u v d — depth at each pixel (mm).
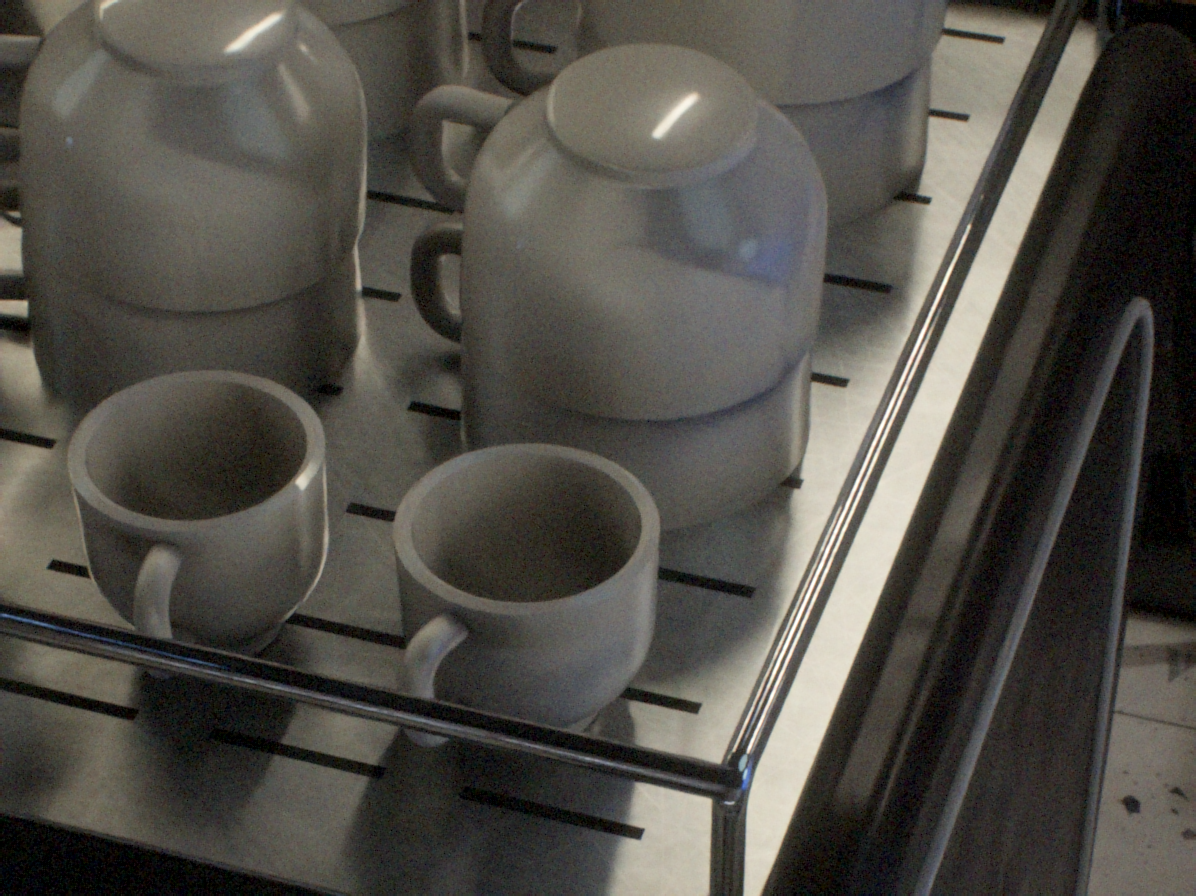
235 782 769
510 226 788
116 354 857
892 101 910
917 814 745
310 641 805
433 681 729
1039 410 831
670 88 793
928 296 809
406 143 963
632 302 778
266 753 776
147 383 790
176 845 755
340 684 712
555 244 780
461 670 744
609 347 788
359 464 854
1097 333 872
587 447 815
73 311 856
